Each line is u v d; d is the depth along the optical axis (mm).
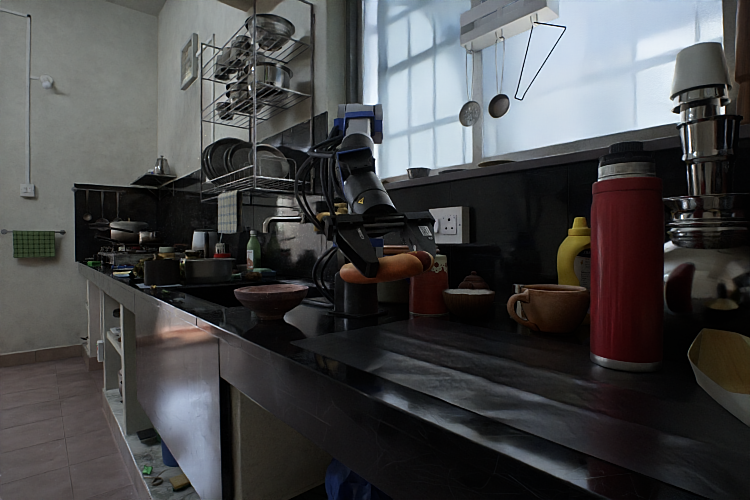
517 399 365
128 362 1661
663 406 342
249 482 705
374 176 586
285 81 1529
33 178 2992
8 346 2900
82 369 2857
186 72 2737
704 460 256
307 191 1591
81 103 3187
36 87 2994
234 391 708
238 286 1452
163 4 3359
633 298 433
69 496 1403
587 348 533
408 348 546
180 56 2846
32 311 2994
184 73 2850
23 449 1722
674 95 699
